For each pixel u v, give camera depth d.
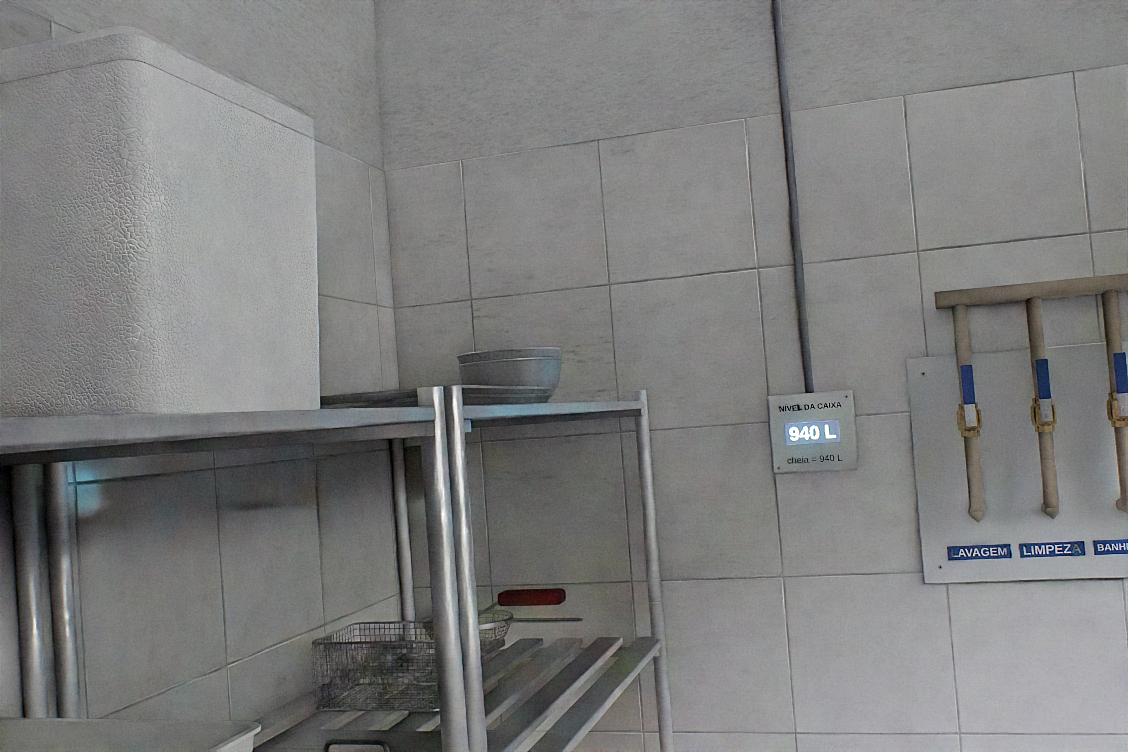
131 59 0.789
